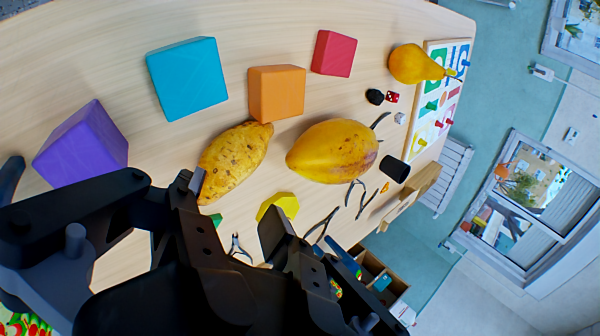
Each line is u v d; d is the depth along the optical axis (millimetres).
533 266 1483
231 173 207
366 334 72
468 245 2045
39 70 91
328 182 272
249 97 229
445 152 1801
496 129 1450
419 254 2403
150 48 148
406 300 1962
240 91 224
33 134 103
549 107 1043
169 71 133
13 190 82
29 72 85
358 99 354
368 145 279
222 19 174
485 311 1704
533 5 862
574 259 1033
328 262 104
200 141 221
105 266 196
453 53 495
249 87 222
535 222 1397
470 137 1667
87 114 107
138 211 67
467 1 1225
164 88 137
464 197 1892
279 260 105
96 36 113
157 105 175
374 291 2037
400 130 510
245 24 190
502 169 1493
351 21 266
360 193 529
